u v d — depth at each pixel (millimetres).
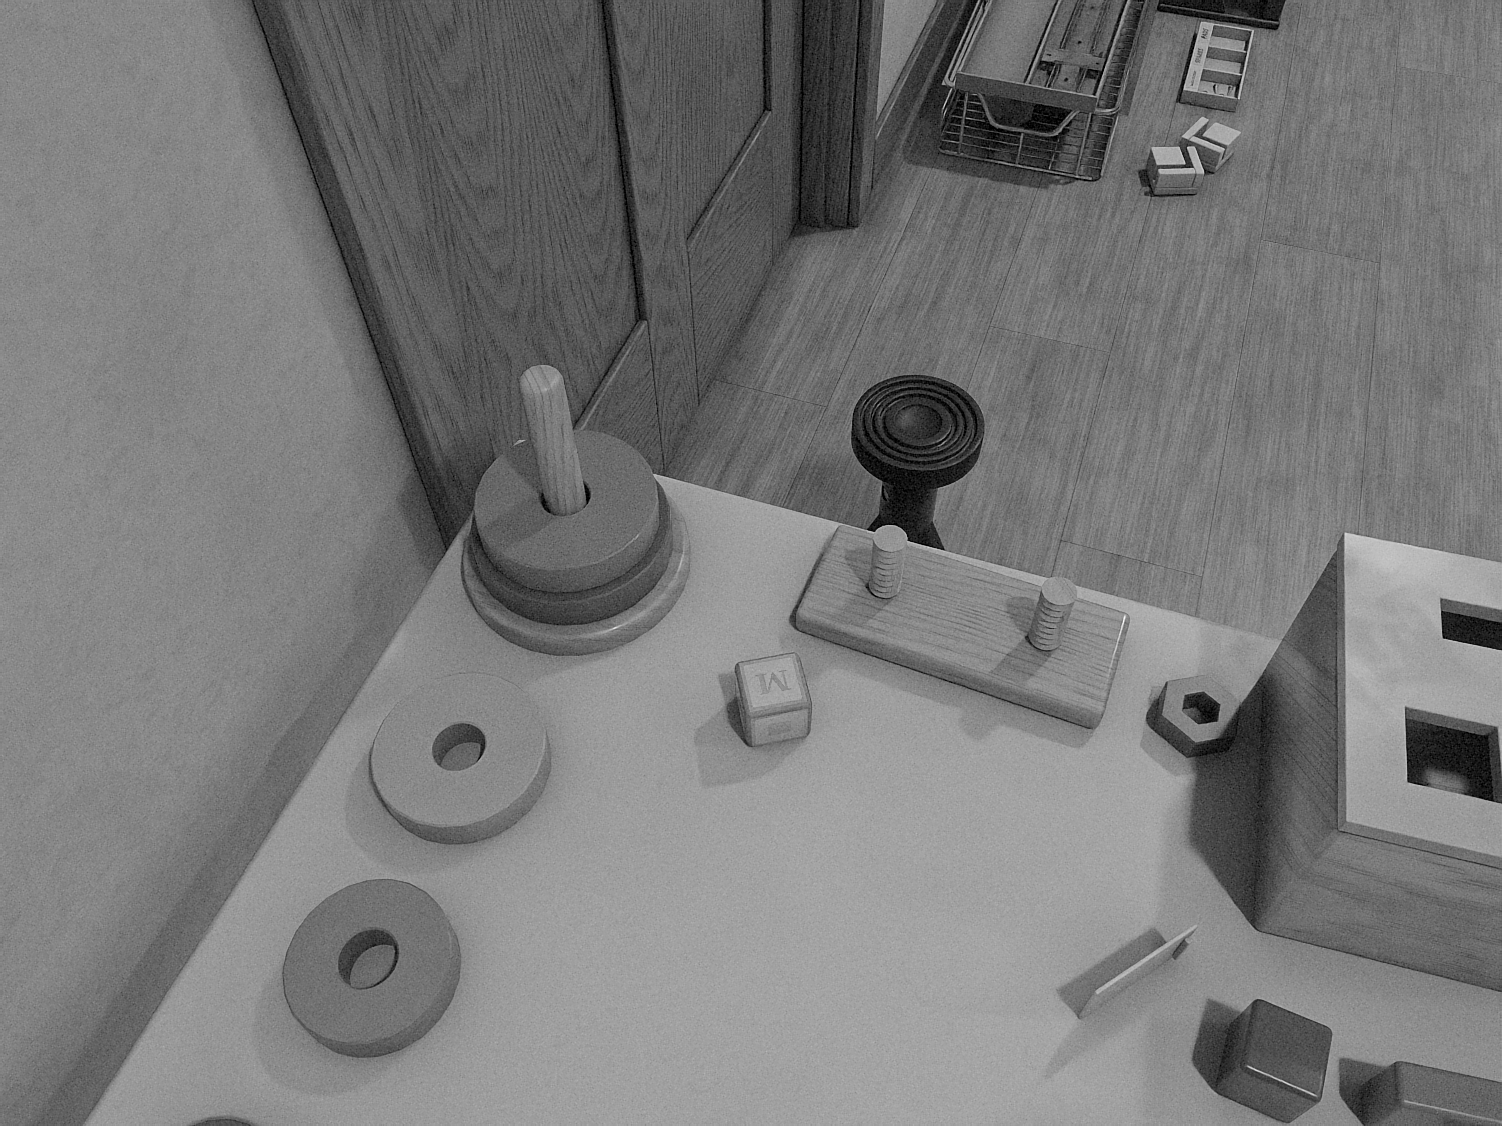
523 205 930
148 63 459
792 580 706
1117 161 1757
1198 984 564
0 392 434
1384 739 504
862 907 589
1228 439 1434
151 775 570
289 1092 543
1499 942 524
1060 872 597
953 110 1830
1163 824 611
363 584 707
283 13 499
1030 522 1365
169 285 499
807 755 638
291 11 501
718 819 617
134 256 477
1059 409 1468
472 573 693
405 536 739
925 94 1866
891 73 1695
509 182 900
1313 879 525
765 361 1526
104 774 539
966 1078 541
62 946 543
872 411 1055
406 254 630
